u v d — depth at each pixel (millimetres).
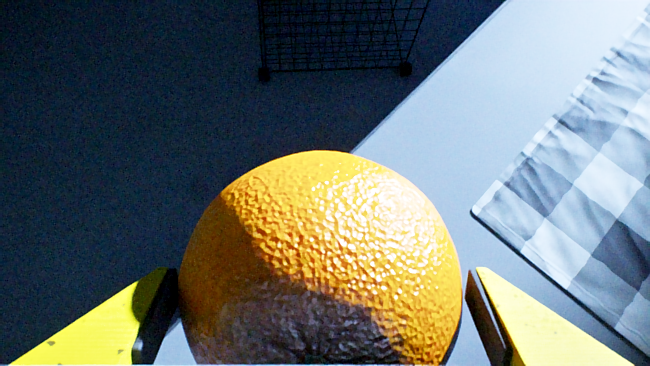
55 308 998
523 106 382
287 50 1270
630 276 336
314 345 103
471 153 363
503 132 372
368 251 105
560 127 376
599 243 344
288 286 102
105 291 1017
